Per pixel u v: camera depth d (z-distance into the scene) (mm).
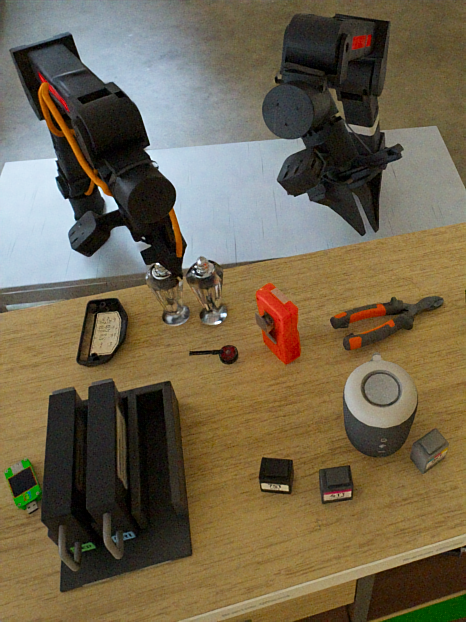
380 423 709
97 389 733
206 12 3768
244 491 766
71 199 1169
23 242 1164
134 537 717
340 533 731
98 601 679
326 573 701
